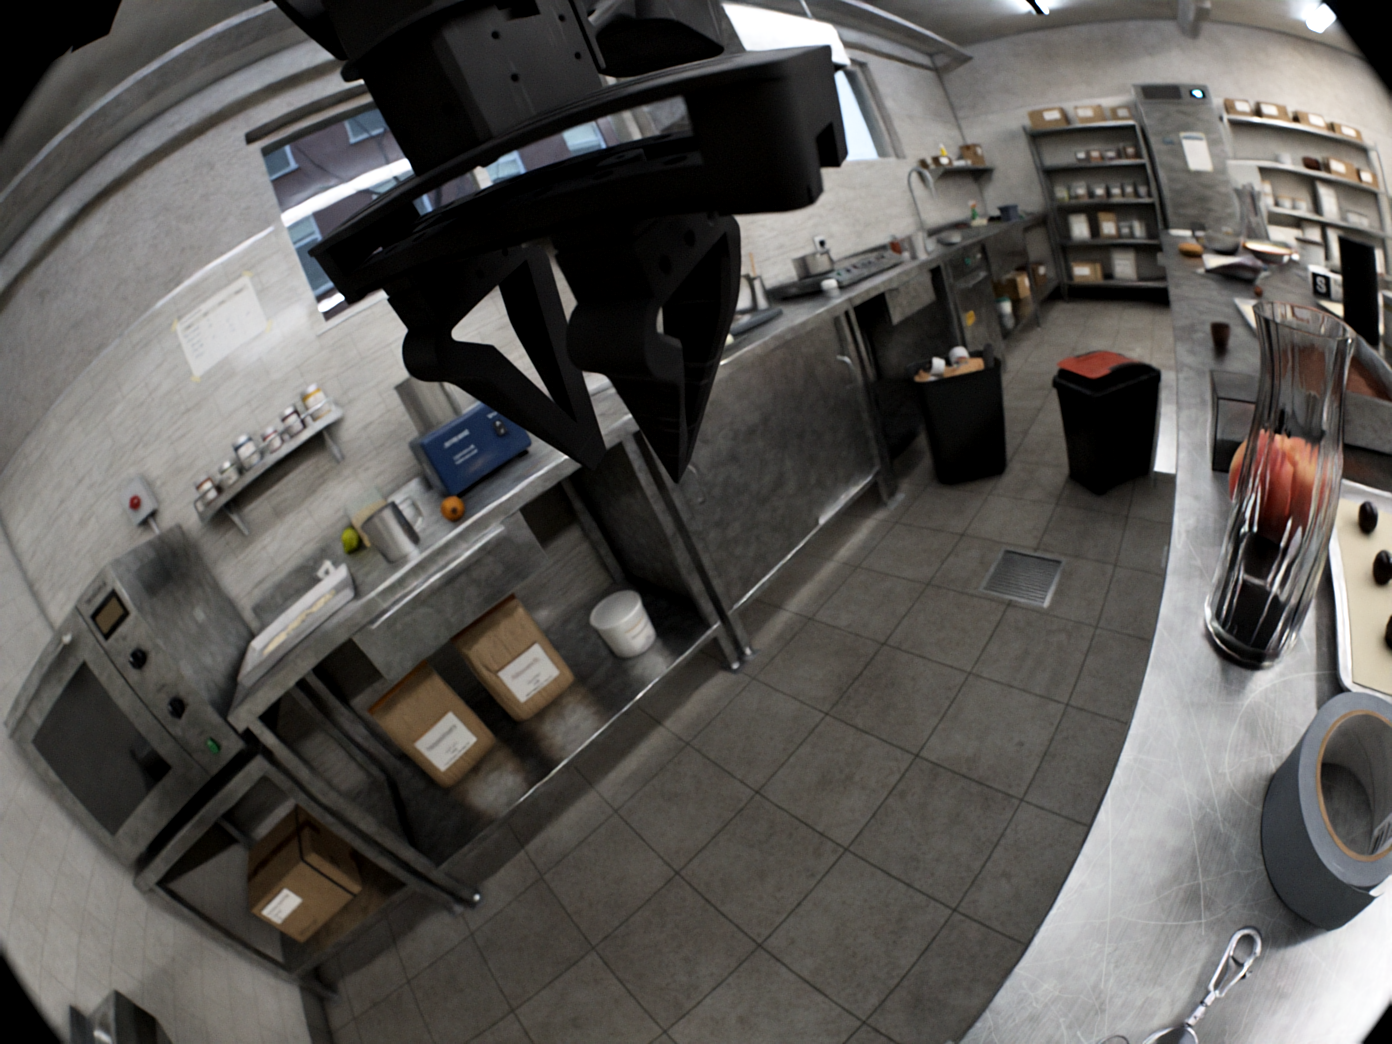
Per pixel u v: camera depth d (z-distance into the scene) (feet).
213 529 3.517
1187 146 5.608
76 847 1.067
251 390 3.567
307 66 2.606
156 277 2.427
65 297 1.520
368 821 3.122
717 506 4.927
